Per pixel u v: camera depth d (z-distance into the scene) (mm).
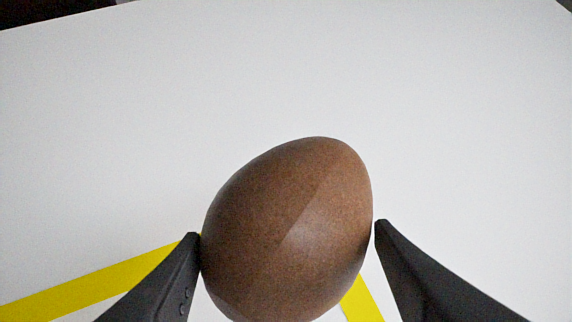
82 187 281
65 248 256
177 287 118
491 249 258
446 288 100
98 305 236
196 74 346
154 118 318
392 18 392
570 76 349
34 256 252
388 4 405
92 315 233
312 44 369
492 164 295
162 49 364
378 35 377
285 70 350
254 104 327
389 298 240
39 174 287
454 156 299
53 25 382
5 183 283
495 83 343
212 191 280
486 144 306
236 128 312
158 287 112
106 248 256
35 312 233
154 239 260
